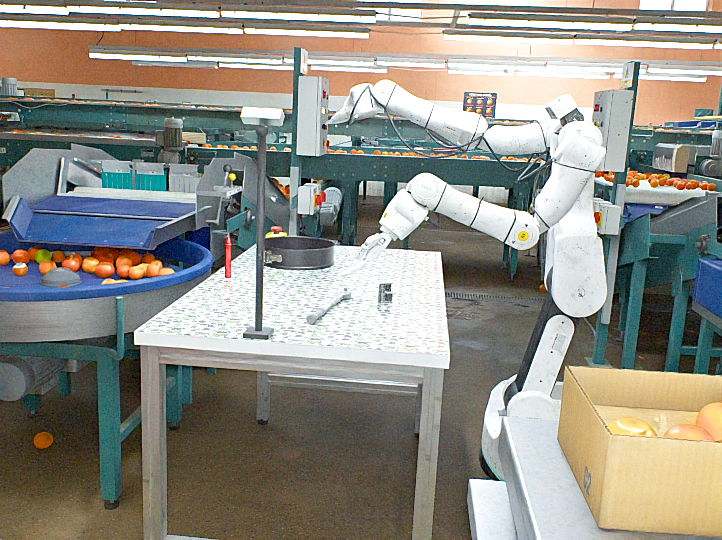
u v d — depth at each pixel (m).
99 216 3.199
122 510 2.284
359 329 1.730
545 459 0.825
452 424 3.053
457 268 6.308
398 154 5.829
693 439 0.667
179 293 2.275
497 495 0.930
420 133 6.303
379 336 1.682
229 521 2.252
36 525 2.181
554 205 1.908
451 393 3.401
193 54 9.065
